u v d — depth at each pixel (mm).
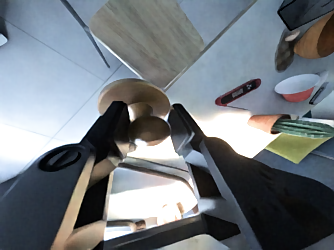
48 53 601
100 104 66
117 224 326
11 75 596
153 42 388
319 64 322
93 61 676
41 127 748
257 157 733
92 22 320
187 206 399
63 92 699
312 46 222
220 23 803
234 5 778
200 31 786
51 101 701
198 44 438
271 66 268
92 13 585
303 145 566
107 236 860
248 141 393
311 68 319
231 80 250
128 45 370
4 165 783
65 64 643
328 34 244
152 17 357
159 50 405
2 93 616
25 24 533
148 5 341
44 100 688
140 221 404
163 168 298
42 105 696
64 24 572
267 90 303
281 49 253
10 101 641
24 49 568
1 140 712
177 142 54
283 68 283
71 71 665
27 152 791
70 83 690
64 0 252
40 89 658
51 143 814
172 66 445
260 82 260
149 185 313
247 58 237
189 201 406
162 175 282
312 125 217
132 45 374
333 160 514
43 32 562
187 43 424
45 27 557
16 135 725
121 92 65
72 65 654
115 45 360
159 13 358
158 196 353
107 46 355
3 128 687
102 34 338
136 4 332
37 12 529
